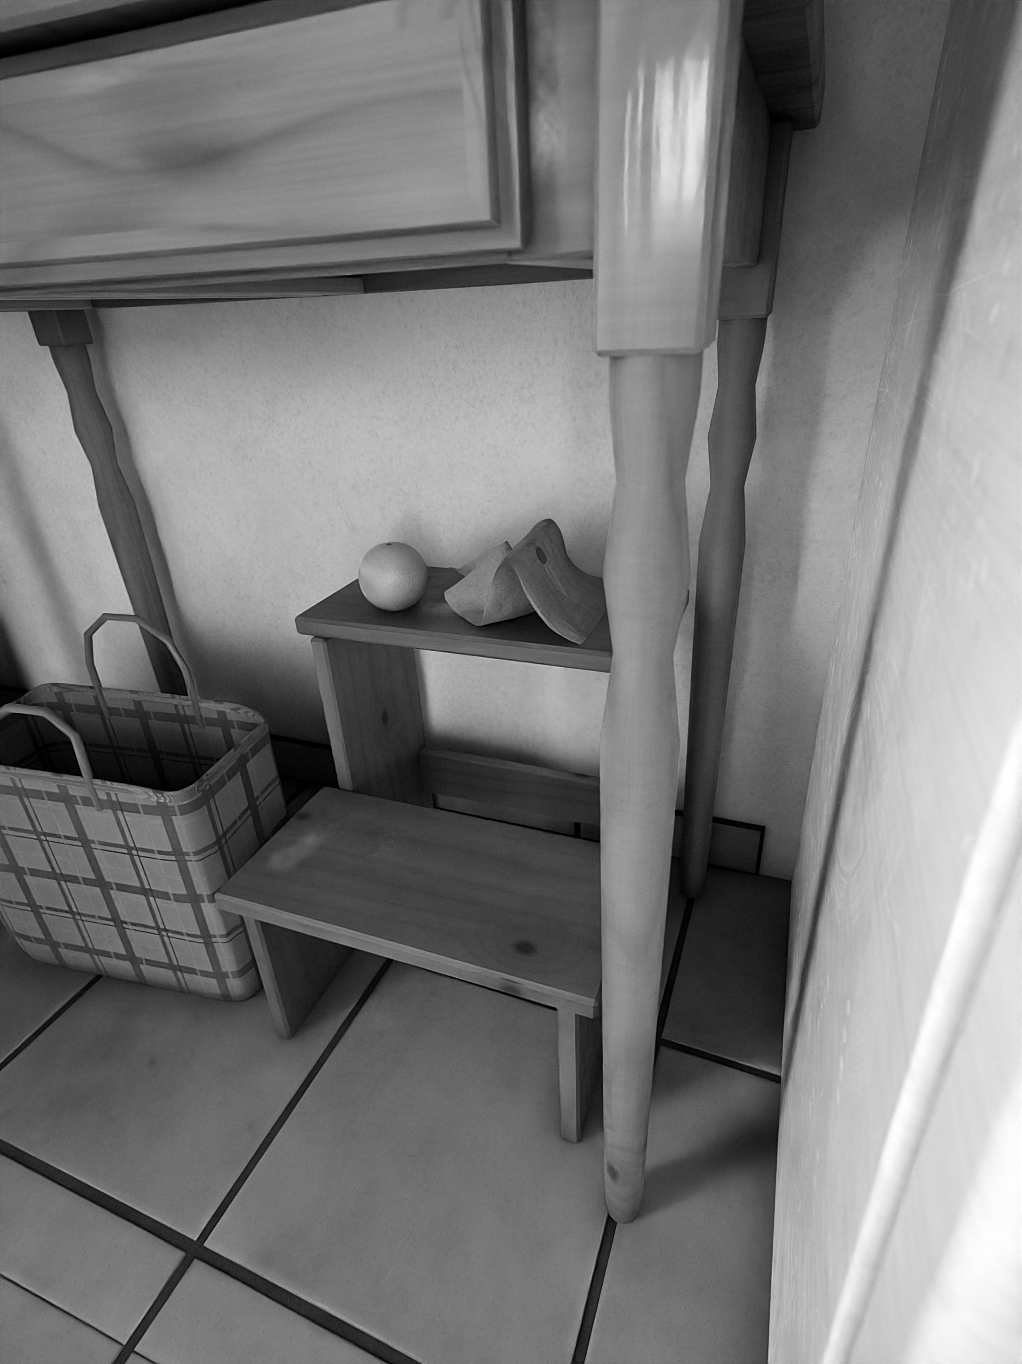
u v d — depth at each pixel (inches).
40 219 14.99
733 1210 25.63
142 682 52.17
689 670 36.15
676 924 37.17
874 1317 9.27
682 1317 23.10
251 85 12.35
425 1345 22.78
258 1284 24.52
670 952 35.61
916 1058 8.84
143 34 12.91
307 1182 27.11
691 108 10.63
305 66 11.92
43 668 55.68
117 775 38.54
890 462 19.26
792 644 33.67
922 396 15.30
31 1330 23.77
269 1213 26.27
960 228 13.70
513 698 40.87
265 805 33.69
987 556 8.49
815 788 29.53
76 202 14.52
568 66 11.32
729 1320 22.98
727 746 37.30
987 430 9.35
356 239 13.00
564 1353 22.45
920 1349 7.49
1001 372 9.08
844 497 30.10
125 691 35.51
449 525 37.39
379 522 38.85
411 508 37.75
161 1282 24.67
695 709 33.42
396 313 33.45
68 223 14.80
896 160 24.93
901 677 13.06
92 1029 33.50
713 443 28.00
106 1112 29.98
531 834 30.76
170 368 39.28
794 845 38.51
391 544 30.20
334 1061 31.35
